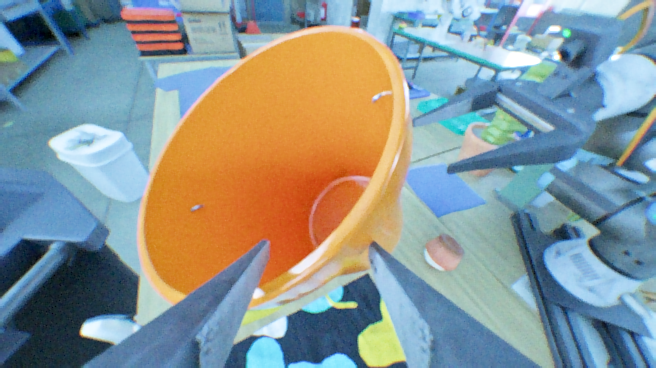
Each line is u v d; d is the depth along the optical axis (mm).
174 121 824
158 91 987
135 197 1472
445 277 479
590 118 197
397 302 83
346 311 413
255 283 104
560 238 567
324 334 384
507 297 459
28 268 437
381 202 112
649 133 228
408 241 537
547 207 668
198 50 2468
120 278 673
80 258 539
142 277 424
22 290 336
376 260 115
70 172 1608
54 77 2684
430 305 69
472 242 552
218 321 66
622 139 268
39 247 411
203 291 74
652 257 339
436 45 2533
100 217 1366
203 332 58
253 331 378
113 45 3731
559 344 379
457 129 929
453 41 2647
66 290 517
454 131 943
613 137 275
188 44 2675
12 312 323
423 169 748
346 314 409
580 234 547
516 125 634
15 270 379
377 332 393
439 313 65
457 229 577
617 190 375
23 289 338
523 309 444
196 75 1144
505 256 531
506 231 587
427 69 4349
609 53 188
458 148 866
